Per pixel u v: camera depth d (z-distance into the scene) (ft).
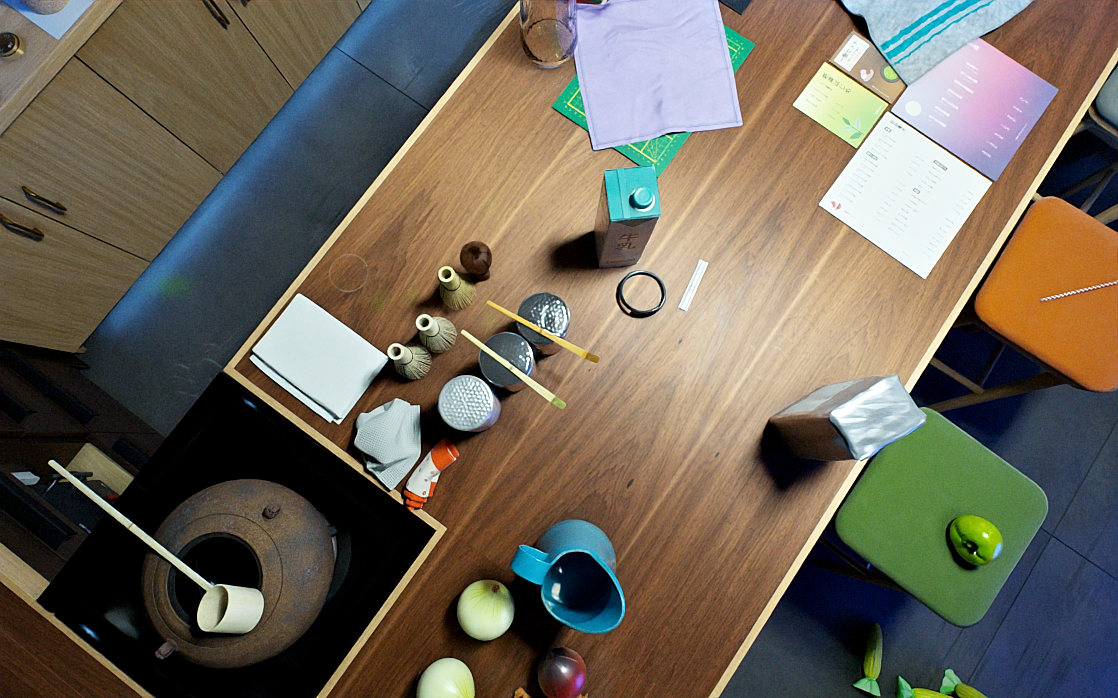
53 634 2.916
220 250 6.415
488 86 3.343
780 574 2.979
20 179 4.562
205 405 3.060
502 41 3.383
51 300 5.444
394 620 2.936
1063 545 6.035
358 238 3.212
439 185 3.258
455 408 2.715
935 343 3.150
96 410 5.424
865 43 3.392
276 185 6.524
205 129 5.761
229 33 5.350
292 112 6.647
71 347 5.971
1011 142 3.314
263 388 3.094
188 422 3.047
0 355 5.180
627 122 3.302
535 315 2.779
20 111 4.227
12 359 5.099
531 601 2.953
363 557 3.463
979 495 3.911
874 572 4.909
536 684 2.898
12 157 4.418
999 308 4.105
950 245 3.229
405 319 3.151
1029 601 5.955
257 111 6.188
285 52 6.032
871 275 3.202
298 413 3.077
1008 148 3.309
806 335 3.153
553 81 3.350
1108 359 4.048
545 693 2.723
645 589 2.964
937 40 3.382
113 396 6.185
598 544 2.713
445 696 2.640
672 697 2.894
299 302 3.116
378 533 3.483
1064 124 3.334
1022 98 3.352
